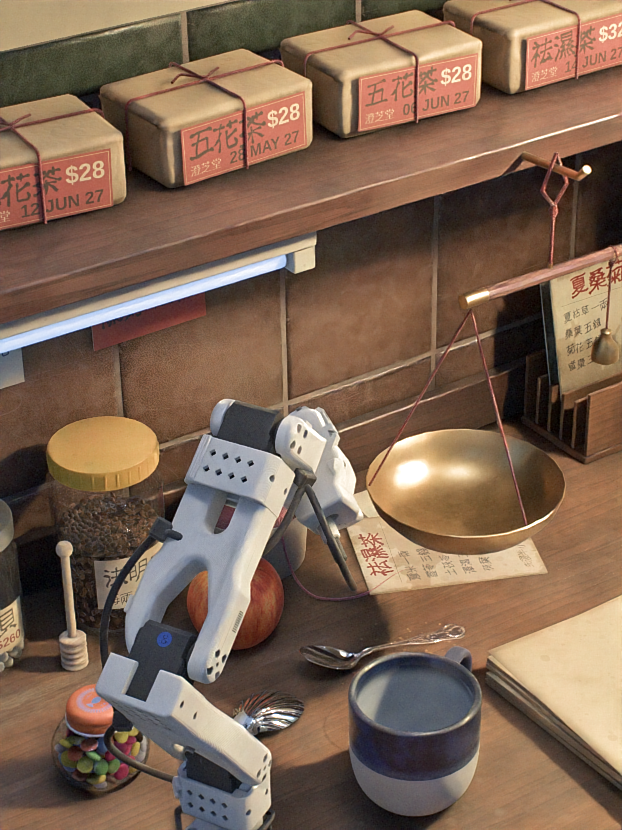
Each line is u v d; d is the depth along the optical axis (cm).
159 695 102.5
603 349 140.1
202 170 125.7
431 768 124.2
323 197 124.5
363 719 124.2
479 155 130.4
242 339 154.6
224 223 121.3
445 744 123.5
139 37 137.1
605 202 171.5
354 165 129.0
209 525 107.8
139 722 107.2
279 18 143.2
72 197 121.0
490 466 144.3
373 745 124.4
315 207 124.2
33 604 150.3
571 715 134.4
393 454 143.0
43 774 133.1
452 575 152.5
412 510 140.9
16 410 145.0
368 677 129.0
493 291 131.3
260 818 115.5
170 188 126.1
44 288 115.1
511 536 133.2
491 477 143.9
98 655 144.6
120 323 146.3
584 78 142.4
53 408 146.9
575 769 132.7
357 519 118.3
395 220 158.3
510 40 136.9
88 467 139.4
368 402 165.6
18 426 145.8
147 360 150.1
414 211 159.1
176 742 108.6
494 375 170.6
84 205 121.7
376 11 148.0
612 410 165.7
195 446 156.6
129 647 105.3
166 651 104.1
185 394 153.7
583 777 132.0
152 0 136.4
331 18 145.9
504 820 128.5
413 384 167.7
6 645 141.0
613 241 174.3
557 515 160.0
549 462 141.1
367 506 161.4
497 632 146.3
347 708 138.8
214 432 108.8
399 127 134.6
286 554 149.9
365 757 125.6
